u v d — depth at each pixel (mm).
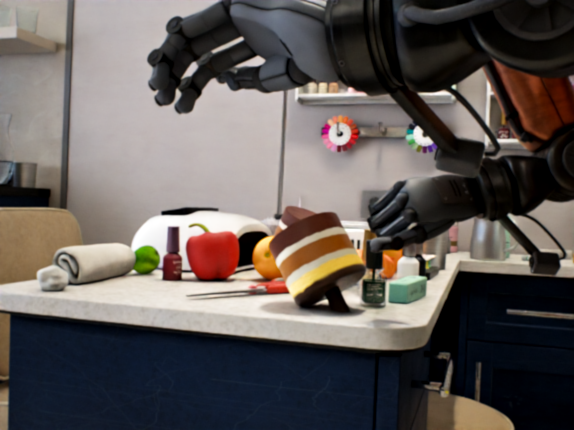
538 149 647
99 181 2129
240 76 405
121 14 2100
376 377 620
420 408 862
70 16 2154
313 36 318
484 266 1445
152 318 660
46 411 726
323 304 718
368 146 1863
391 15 293
